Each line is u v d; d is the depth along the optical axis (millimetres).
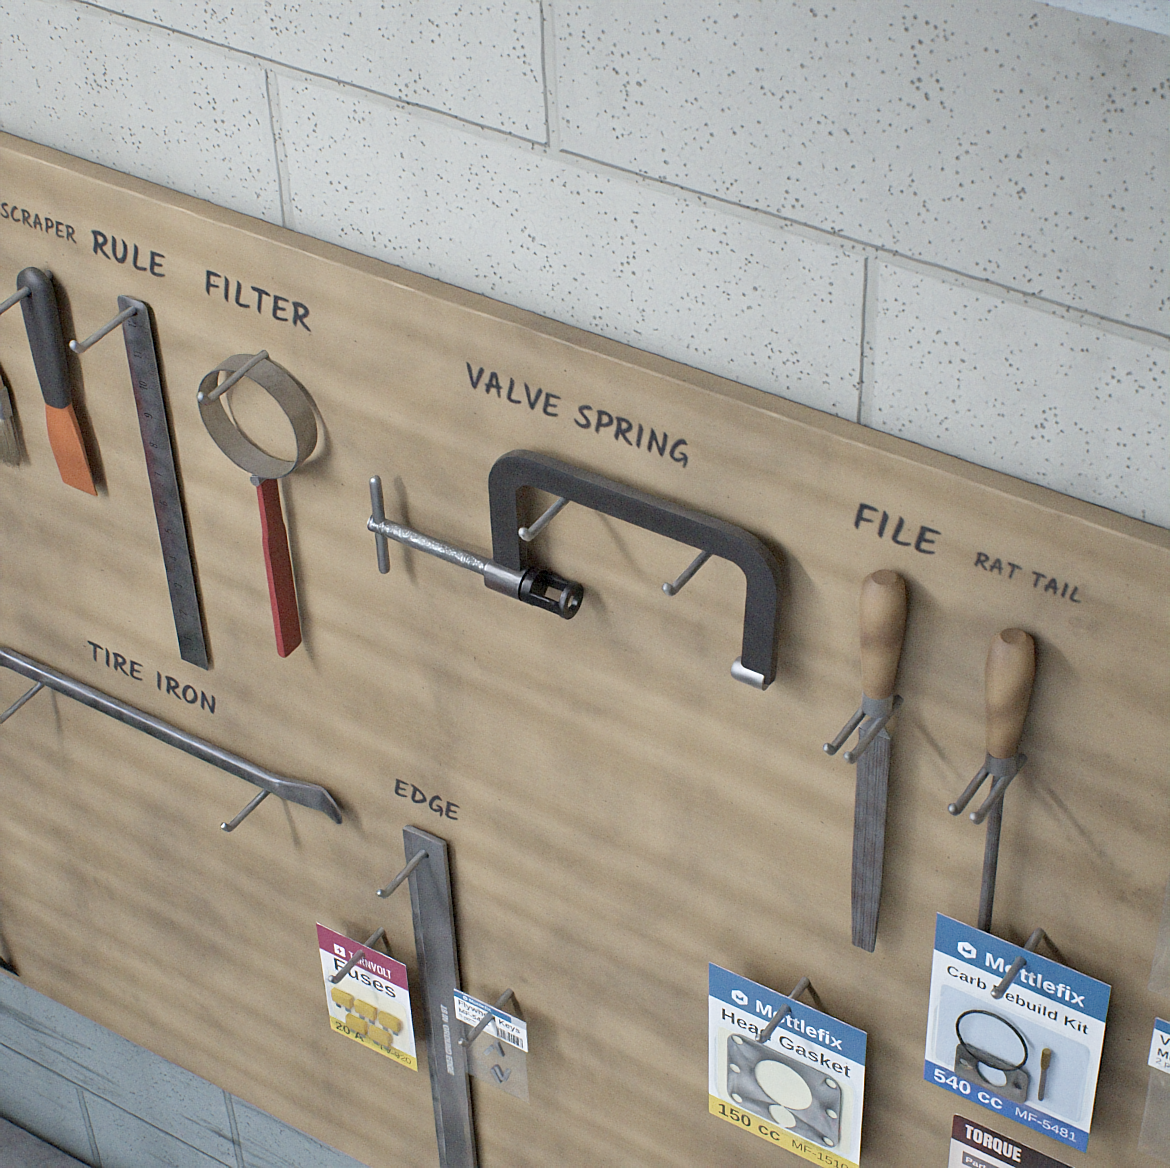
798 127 1362
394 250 1588
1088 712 1465
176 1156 2492
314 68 1535
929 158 1327
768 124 1372
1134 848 1507
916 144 1327
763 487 1504
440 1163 2153
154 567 1898
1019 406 1388
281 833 2014
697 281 1465
